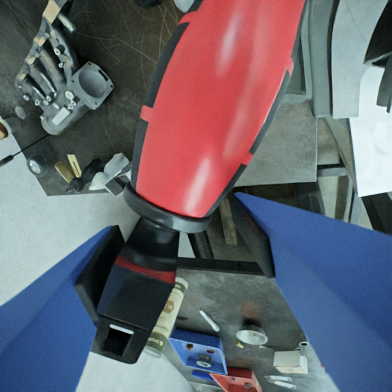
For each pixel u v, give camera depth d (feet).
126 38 1.259
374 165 1.460
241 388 4.258
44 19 1.095
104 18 1.218
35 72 1.368
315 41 0.620
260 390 3.965
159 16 1.147
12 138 2.127
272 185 4.866
